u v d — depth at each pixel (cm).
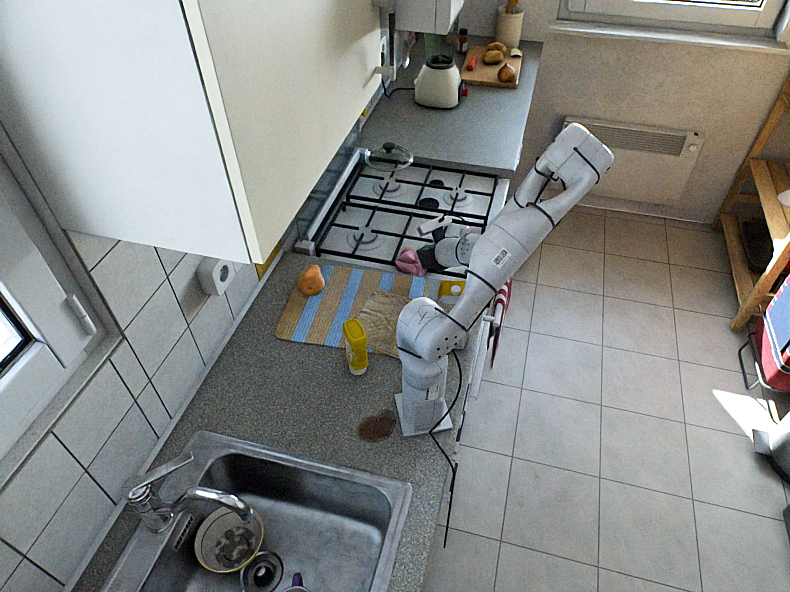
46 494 90.7
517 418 228.2
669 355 250.9
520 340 256.9
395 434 122.0
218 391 129.8
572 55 272.0
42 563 92.8
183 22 55.6
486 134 210.6
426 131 212.1
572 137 98.5
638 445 219.7
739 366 246.7
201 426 123.4
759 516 200.4
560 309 270.4
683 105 275.2
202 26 55.6
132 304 102.6
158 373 114.7
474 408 231.4
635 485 208.3
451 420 124.4
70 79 64.2
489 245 99.8
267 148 73.3
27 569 89.9
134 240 82.1
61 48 61.6
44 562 93.2
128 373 105.2
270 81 70.8
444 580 185.2
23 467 85.2
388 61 235.1
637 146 288.0
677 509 202.0
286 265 159.9
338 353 137.6
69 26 59.3
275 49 70.5
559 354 251.2
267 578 117.8
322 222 177.4
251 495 128.3
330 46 87.7
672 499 204.6
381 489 113.1
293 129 80.0
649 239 307.0
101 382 98.5
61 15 58.7
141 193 74.6
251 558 112.0
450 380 132.0
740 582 185.1
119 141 69.0
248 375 133.0
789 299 217.1
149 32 57.4
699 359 249.4
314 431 122.5
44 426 89.4
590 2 254.5
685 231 311.8
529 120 300.8
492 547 192.6
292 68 76.2
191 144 66.4
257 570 115.8
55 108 67.9
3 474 83.7
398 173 199.2
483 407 231.7
